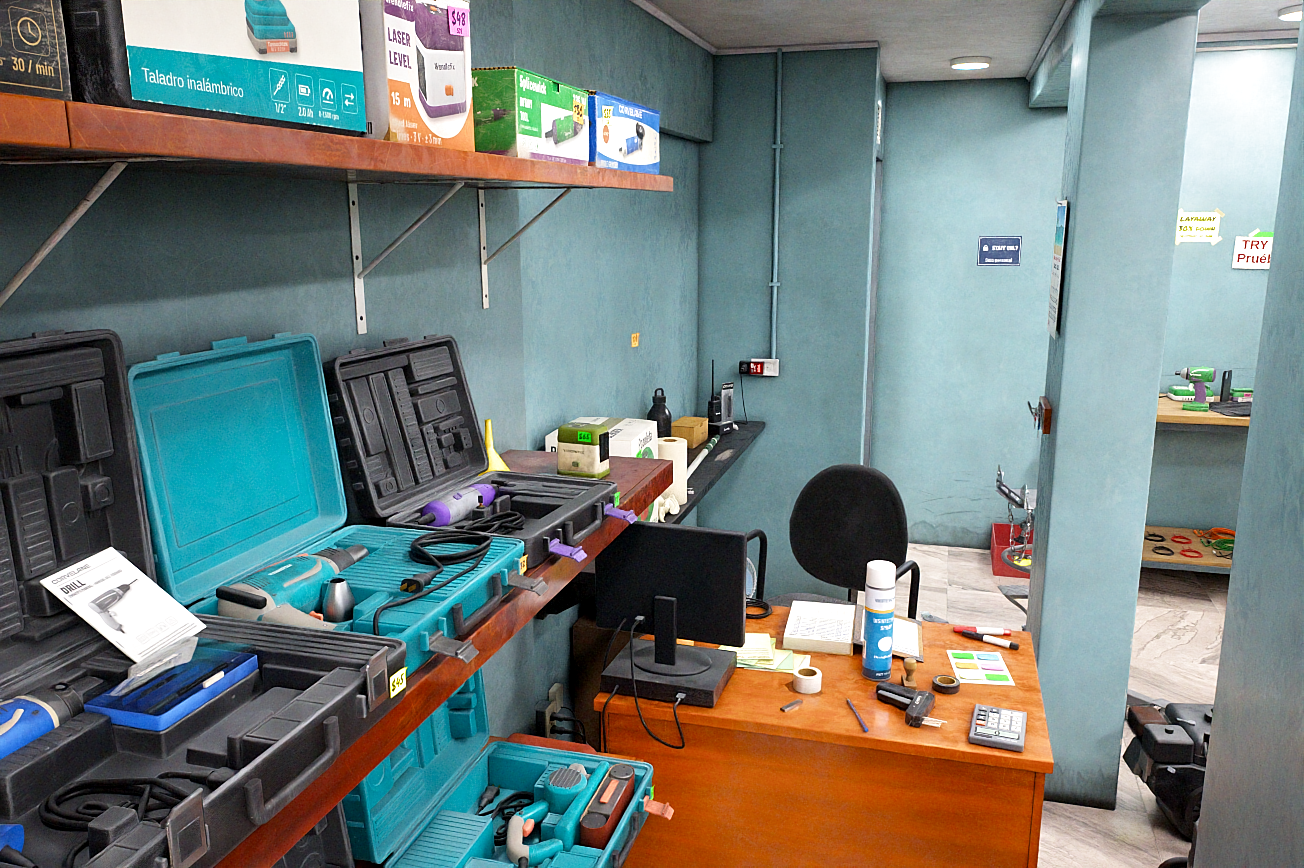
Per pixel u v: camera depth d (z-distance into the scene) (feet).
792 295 13.744
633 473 7.027
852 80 12.950
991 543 17.710
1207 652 13.769
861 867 7.014
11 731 3.092
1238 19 14.265
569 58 8.501
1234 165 15.677
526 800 6.499
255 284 4.830
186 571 4.321
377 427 5.591
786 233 13.592
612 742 7.366
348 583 4.427
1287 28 14.987
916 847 6.866
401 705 3.782
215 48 2.781
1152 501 17.050
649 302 11.855
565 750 6.640
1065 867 9.268
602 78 9.305
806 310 13.734
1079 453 9.513
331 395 5.288
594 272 9.974
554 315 9.029
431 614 4.048
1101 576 9.694
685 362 13.649
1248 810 3.298
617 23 9.618
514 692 8.142
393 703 3.656
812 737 6.861
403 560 4.724
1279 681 3.079
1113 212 9.002
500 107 4.643
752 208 13.649
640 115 6.444
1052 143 16.329
